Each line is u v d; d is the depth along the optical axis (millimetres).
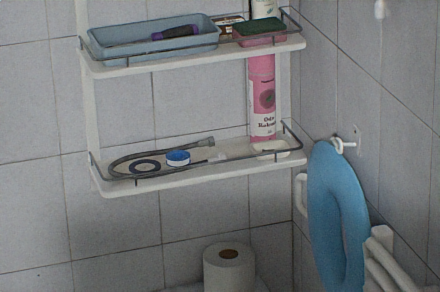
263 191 2724
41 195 2571
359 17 2213
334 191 2313
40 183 2559
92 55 2338
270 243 2785
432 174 2021
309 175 2445
